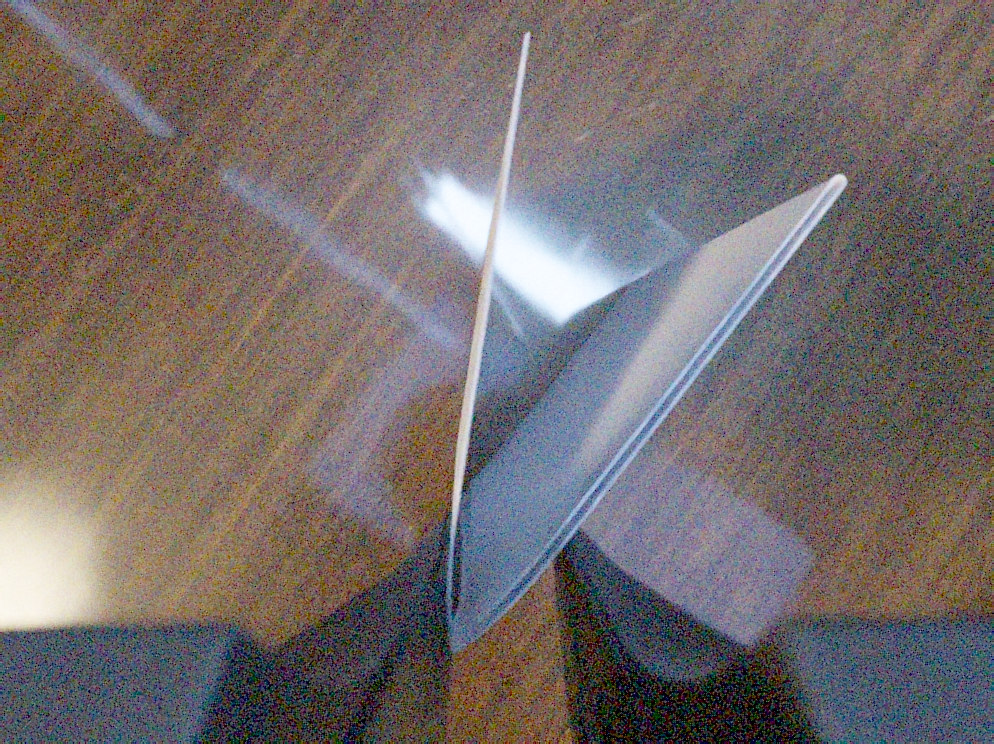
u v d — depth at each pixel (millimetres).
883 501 277
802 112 277
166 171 263
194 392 263
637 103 273
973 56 281
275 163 265
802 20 277
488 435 269
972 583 279
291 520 265
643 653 75
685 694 55
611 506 271
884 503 277
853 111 278
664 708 62
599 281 272
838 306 277
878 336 278
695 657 73
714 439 274
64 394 260
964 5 281
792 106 276
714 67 275
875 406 277
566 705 270
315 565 265
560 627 136
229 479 263
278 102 266
